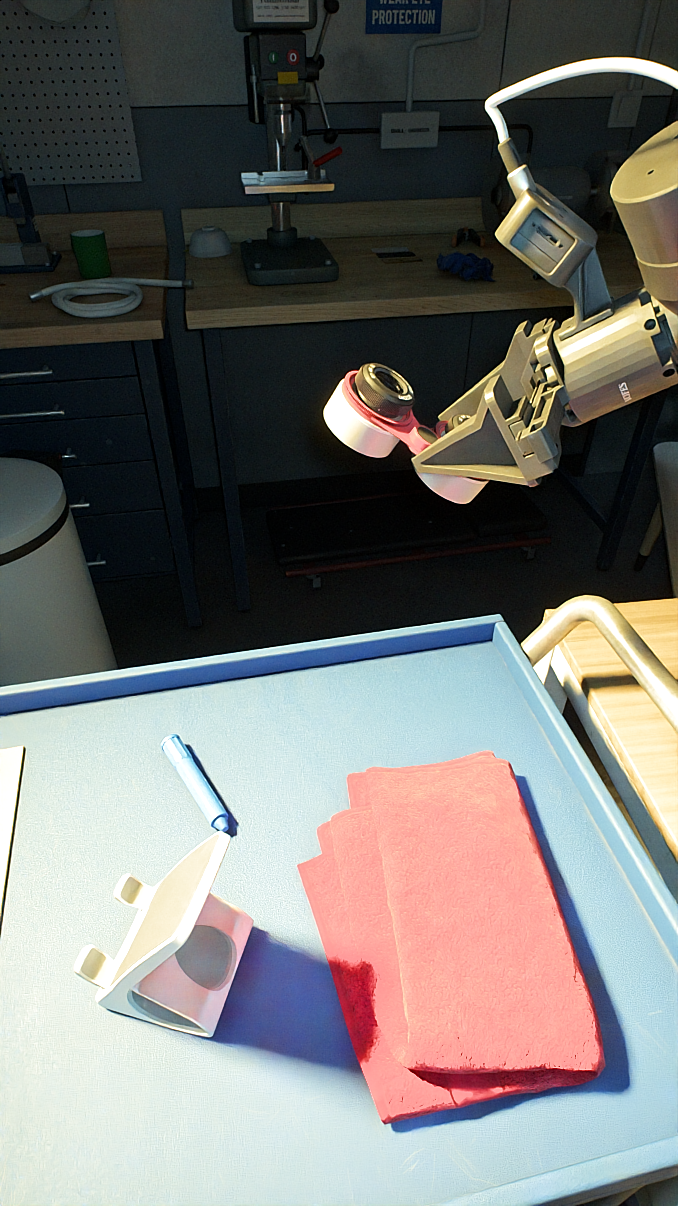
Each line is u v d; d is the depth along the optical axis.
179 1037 0.425
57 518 1.258
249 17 1.335
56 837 0.533
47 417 1.544
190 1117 0.393
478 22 1.724
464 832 0.496
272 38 1.360
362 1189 0.368
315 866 0.506
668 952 0.462
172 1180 0.372
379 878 0.481
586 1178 0.352
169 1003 0.408
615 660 0.729
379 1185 0.369
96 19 1.602
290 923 0.480
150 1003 0.430
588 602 0.622
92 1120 0.393
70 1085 0.406
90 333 1.403
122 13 1.621
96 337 1.410
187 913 0.352
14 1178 0.373
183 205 1.890
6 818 0.543
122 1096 0.401
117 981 0.402
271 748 0.599
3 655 1.288
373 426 0.429
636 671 0.559
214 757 0.592
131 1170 0.375
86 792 0.565
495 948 0.436
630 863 0.495
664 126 1.970
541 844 0.525
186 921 0.350
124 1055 0.418
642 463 1.962
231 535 1.879
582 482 2.658
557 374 0.381
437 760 0.588
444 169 1.943
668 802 0.592
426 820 0.507
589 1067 0.390
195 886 0.367
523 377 0.412
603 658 0.731
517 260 1.769
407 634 0.677
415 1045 0.382
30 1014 0.436
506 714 0.627
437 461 0.427
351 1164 0.376
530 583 2.165
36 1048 0.421
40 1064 0.414
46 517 1.224
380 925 0.455
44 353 1.456
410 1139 0.385
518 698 0.642
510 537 2.367
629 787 0.637
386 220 1.983
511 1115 0.393
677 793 0.600
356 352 2.235
